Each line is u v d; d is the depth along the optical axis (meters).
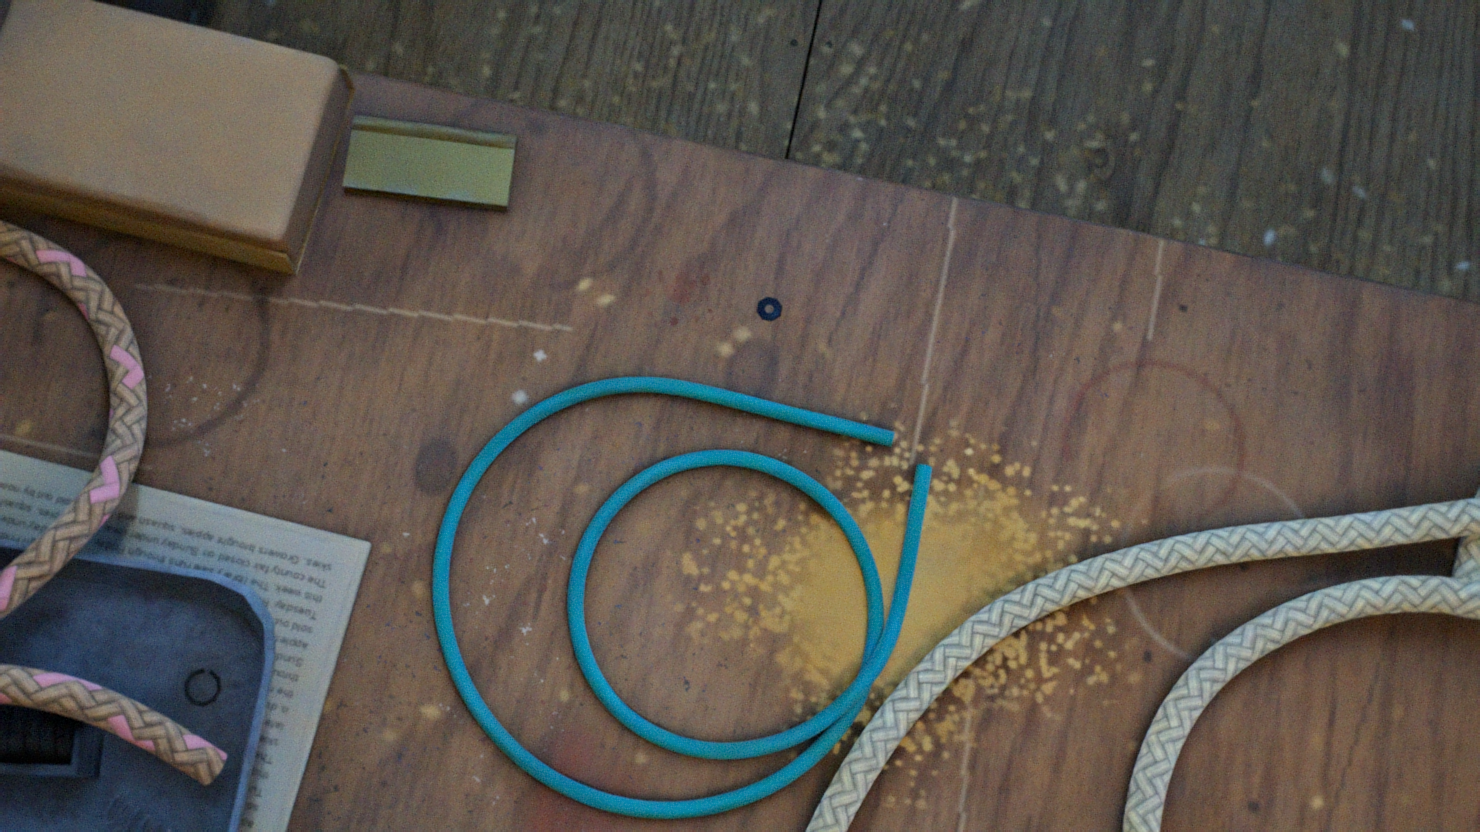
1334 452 0.575
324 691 0.548
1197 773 0.551
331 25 1.571
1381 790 0.551
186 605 0.548
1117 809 0.548
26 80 0.565
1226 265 0.588
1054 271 0.587
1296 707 0.556
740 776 0.548
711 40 1.576
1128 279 0.587
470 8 1.578
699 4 1.583
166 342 0.575
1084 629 0.560
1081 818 0.547
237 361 0.574
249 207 0.557
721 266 0.585
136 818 0.535
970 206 0.591
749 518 0.566
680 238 0.587
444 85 1.561
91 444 0.567
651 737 0.545
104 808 0.535
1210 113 1.570
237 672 0.545
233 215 0.557
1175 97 1.573
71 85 0.565
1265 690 0.557
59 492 0.560
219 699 0.543
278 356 0.575
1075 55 1.580
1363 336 0.584
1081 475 0.571
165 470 0.565
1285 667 0.559
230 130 0.563
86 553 0.534
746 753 0.545
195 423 0.569
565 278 0.583
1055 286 0.586
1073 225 0.590
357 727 0.549
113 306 0.568
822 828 0.535
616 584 0.560
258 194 0.558
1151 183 1.554
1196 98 1.573
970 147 1.558
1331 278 0.588
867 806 0.547
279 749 0.544
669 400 0.574
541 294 0.581
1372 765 0.553
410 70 1.563
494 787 0.545
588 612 0.558
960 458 0.572
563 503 0.566
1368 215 1.552
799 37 1.578
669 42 1.575
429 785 0.545
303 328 0.577
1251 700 0.556
